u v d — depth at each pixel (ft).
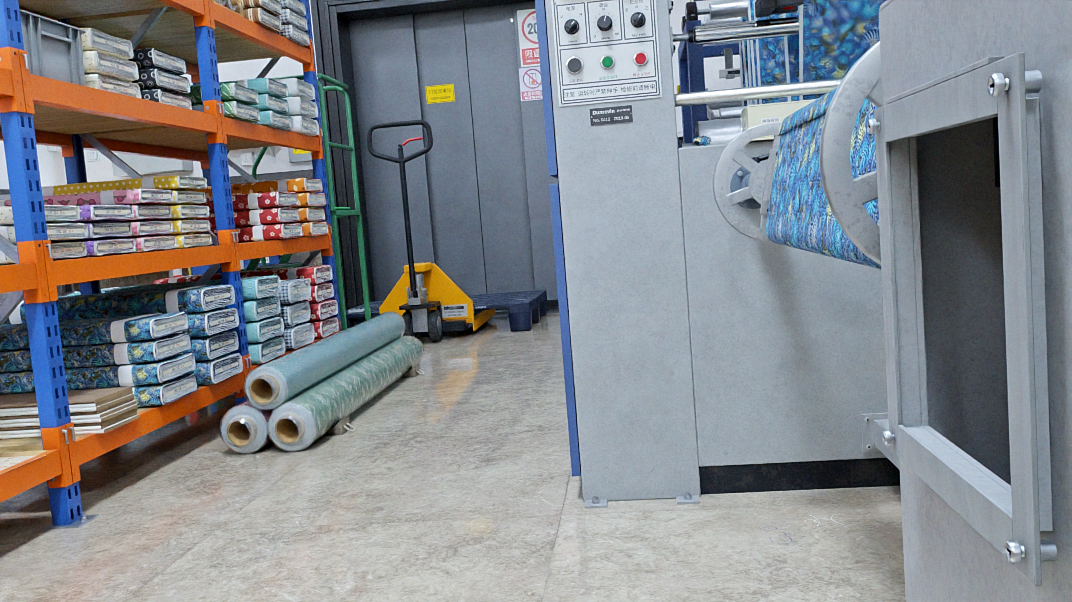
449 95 21.189
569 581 5.481
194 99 10.977
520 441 8.976
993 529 1.414
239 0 11.395
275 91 12.267
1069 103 1.182
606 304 6.776
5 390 8.963
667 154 6.626
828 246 3.556
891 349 1.918
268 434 9.373
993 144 1.978
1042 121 1.262
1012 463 1.323
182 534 6.952
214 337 10.069
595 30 6.590
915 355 1.900
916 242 1.878
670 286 6.713
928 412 2.046
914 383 1.906
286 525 6.966
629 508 6.720
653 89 6.585
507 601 5.268
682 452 6.820
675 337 6.745
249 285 11.106
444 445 9.062
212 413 11.718
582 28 6.598
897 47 1.895
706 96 6.625
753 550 5.732
